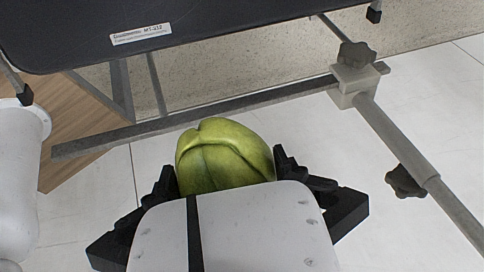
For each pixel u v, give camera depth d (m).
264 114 1.645
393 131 0.469
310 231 0.161
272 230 0.162
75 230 1.280
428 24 1.907
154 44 0.533
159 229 0.180
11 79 0.578
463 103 1.624
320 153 1.466
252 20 0.557
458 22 1.969
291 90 0.516
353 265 1.139
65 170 0.855
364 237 1.202
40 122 0.721
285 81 1.799
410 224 1.226
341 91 0.522
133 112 0.879
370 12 0.734
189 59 1.583
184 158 0.254
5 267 0.469
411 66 1.833
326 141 1.509
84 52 0.506
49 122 0.739
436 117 1.572
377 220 1.243
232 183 0.250
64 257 1.211
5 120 0.661
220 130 0.259
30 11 0.447
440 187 0.409
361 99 0.518
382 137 0.479
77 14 0.467
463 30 2.018
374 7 0.723
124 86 0.923
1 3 0.431
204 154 0.251
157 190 0.237
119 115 0.802
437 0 1.811
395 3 1.738
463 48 1.916
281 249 0.150
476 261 1.126
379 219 1.245
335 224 0.188
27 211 0.553
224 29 0.554
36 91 0.694
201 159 0.252
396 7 1.757
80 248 1.231
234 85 1.766
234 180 0.250
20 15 0.447
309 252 0.148
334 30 0.625
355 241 1.194
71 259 1.205
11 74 0.572
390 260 1.143
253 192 0.200
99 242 0.207
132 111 0.877
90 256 0.199
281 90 0.517
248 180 0.254
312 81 0.528
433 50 1.919
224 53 1.621
